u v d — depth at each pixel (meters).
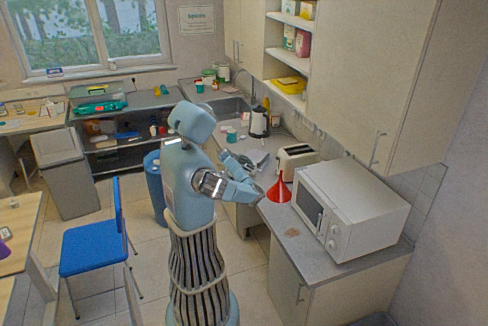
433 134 1.218
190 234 1.439
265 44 2.028
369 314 1.828
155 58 3.576
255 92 2.962
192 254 1.523
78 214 2.981
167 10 3.309
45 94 3.270
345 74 1.333
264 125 2.477
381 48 1.122
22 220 1.931
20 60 3.138
